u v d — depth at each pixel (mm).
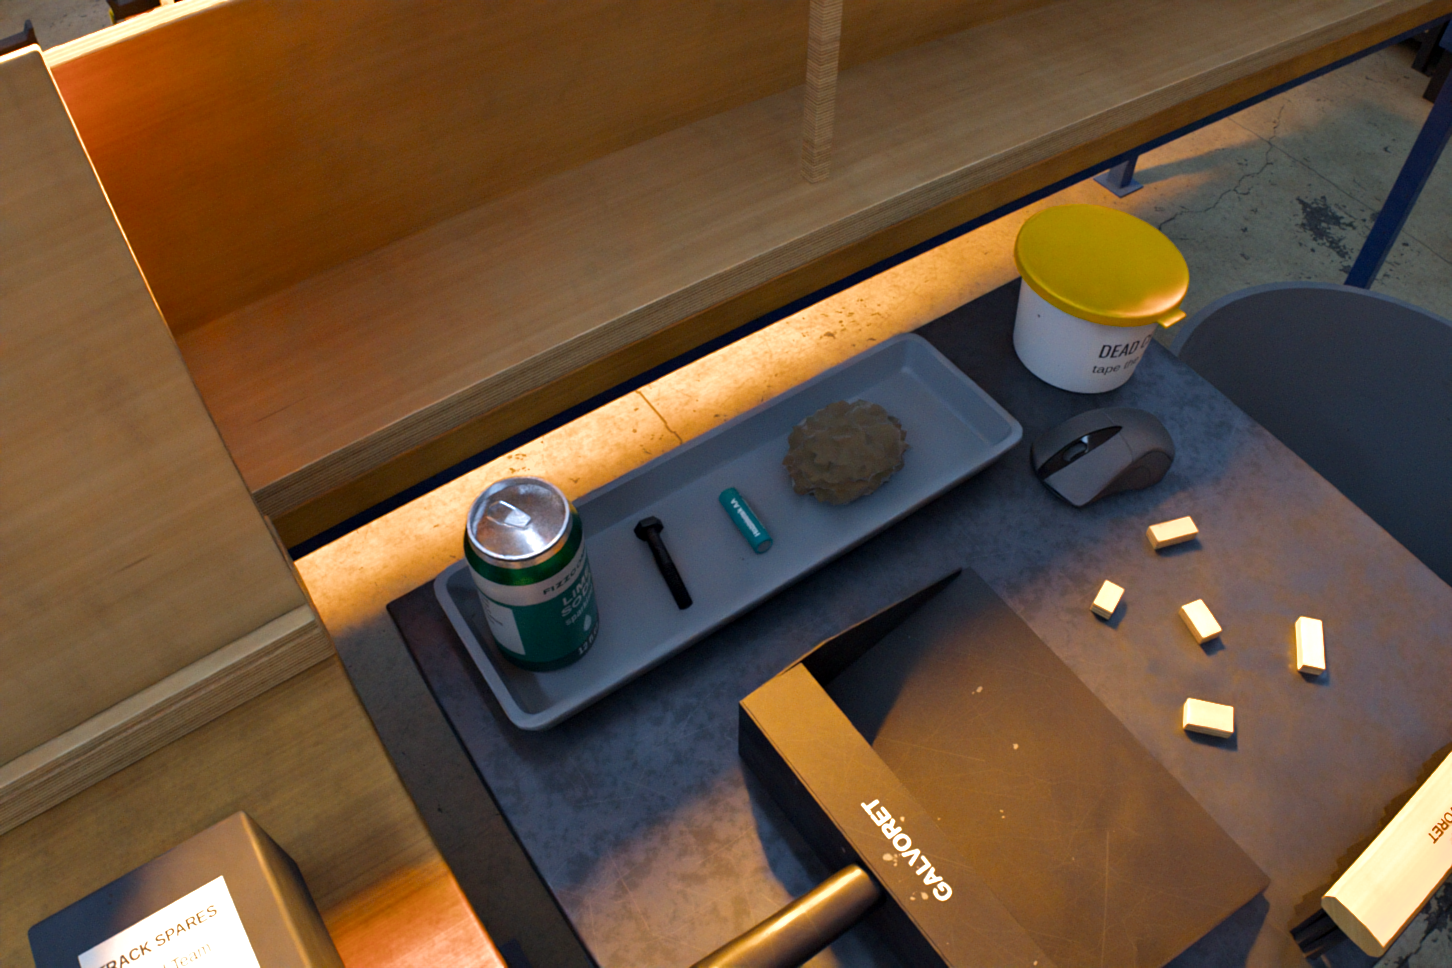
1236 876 553
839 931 486
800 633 657
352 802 540
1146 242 761
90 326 429
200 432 490
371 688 1580
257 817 532
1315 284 1144
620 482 692
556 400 752
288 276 743
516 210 812
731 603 635
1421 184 1766
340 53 546
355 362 706
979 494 726
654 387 1982
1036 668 639
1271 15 1074
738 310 807
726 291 784
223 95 519
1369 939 463
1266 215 2373
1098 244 757
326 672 589
